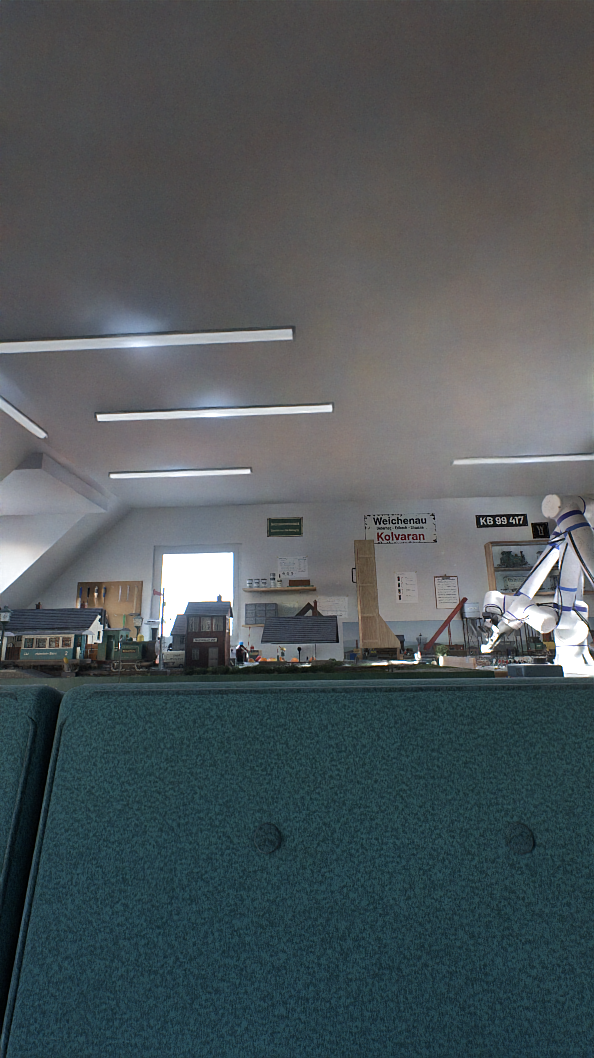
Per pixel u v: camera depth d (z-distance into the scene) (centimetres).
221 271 195.1
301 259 189.9
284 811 45.3
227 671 159.8
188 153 148.9
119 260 188.8
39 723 50.1
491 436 351.2
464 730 47.2
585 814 43.9
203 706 49.4
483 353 252.4
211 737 48.2
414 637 461.5
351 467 405.7
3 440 319.1
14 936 44.1
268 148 147.9
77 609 231.3
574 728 46.8
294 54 124.7
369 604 405.0
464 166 154.4
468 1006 39.1
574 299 214.3
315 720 48.3
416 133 144.3
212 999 40.1
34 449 345.5
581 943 40.3
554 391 291.0
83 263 190.0
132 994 40.5
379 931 41.3
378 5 115.5
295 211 169.2
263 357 252.5
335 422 325.5
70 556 482.7
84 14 116.2
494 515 485.5
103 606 483.3
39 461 344.7
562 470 421.1
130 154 148.9
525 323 229.6
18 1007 40.7
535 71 129.3
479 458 387.9
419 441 357.5
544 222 175.3
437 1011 39.1
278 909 42.3
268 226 174.9
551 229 178.3
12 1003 40.8
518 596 279.1
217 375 268.1
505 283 204.2
